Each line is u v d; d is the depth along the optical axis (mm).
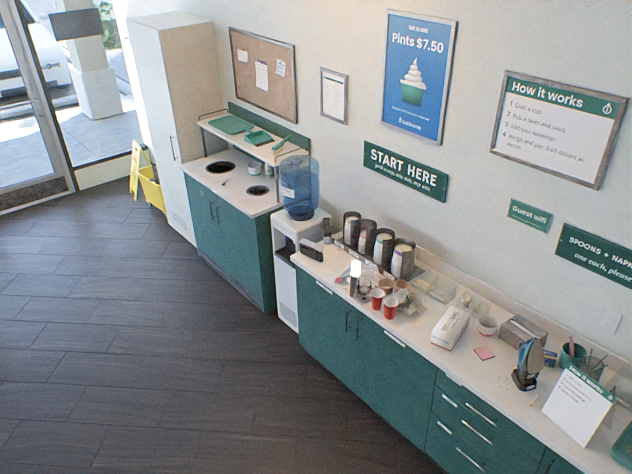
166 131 4523
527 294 2772
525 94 2350
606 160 2178
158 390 3626
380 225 3486
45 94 5441
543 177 2445
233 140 3981
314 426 3356
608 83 2079
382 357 3025
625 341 2440
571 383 2223
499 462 2565
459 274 3074
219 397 3564
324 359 3606
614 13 1974
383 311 2910
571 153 2288
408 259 3070
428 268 3231
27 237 5287
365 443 3247
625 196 2191
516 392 2430
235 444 3260
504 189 2635
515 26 2281
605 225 2303
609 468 2112
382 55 2929
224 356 3877
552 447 2219
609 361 2521
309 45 3377
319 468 3114
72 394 3616
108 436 3331
